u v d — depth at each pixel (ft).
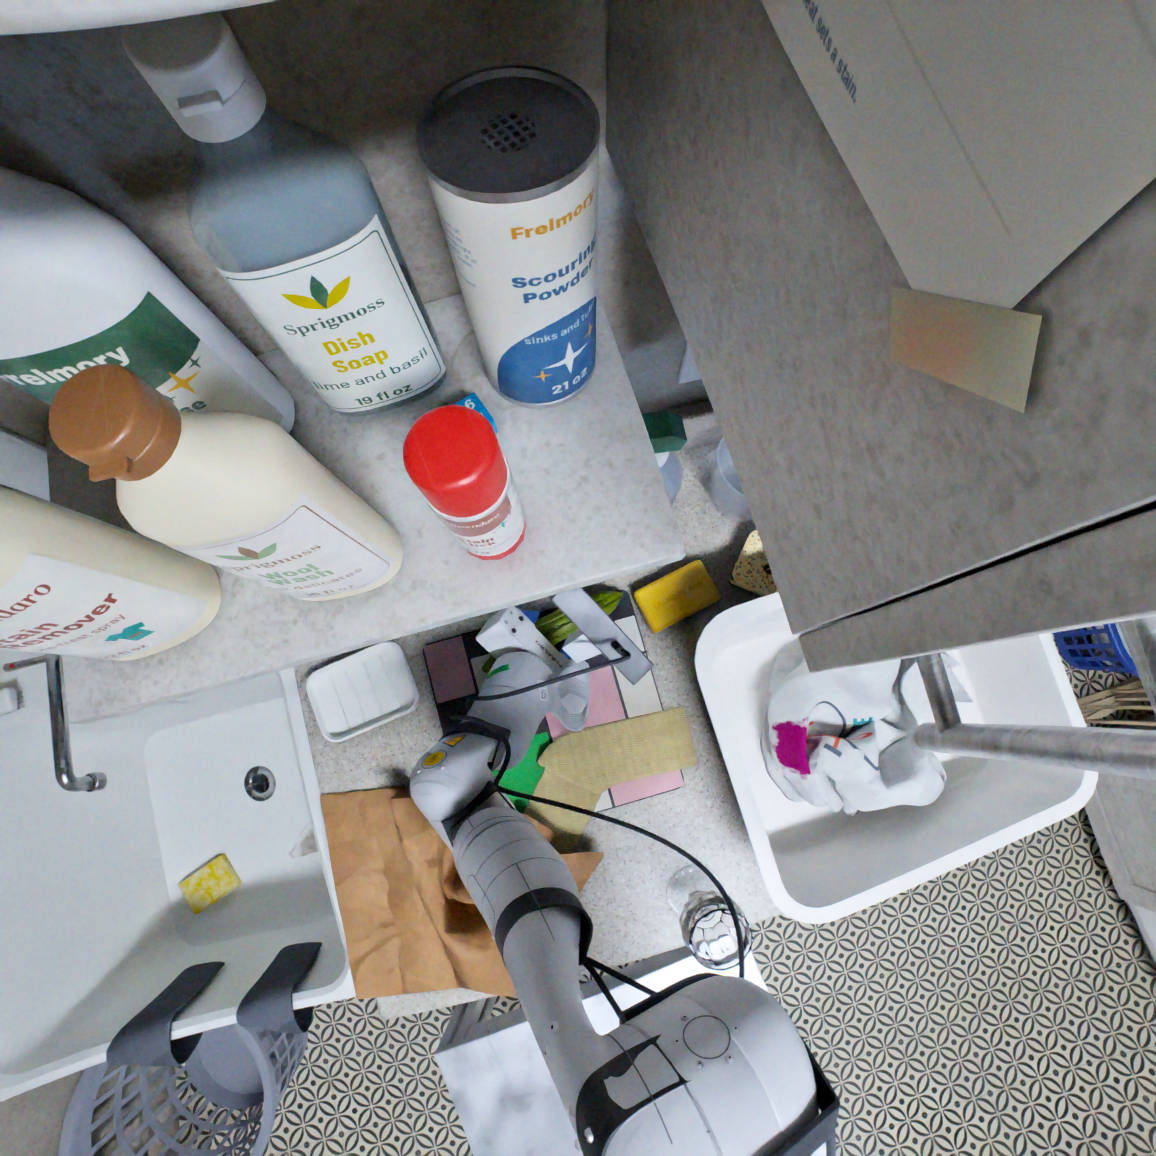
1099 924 4.942
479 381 1.317
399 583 1.231
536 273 0.872
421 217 1.119
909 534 0.509
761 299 0.656
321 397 1.186
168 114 0.793
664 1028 0.823
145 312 0.813
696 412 2.313
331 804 2.336
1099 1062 4.731
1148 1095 4.692
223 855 3.446
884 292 0.439
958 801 2.193
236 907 3.412
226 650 1.204
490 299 0.943
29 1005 2.491
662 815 2.345
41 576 0.770
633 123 0.867
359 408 1.221
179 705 3.081
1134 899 4.537
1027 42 0.269
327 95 0.829
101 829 3.053
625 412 1.300
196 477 0.657
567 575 1.233
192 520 0.699
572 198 0.761
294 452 0.764
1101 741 0.439
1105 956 4.890
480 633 2.164
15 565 0.730
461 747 1.653
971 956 4.902
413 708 2.379
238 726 3.630
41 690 2.608
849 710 2.198
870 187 0.403
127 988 2.838
